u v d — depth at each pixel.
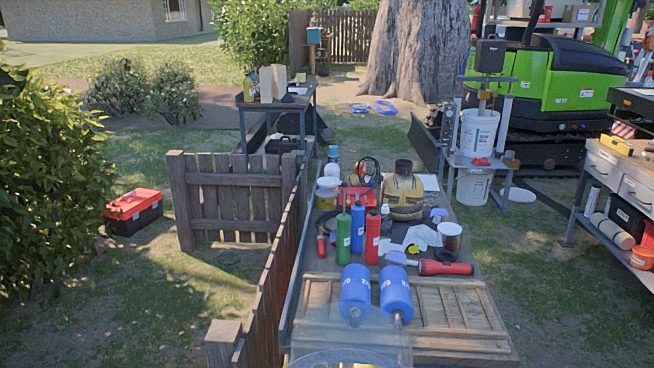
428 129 4.989
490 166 3.330
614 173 2.449
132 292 2.556
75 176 2.246
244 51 9.329
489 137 3.429
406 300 1.198
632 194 2.231
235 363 1.159
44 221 2.089
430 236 1.700
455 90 7.696
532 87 3.900
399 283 1.262
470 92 4.453
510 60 3.965
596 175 2.633
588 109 3.929
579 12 4.143
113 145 5.185
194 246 3.009
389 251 1.508
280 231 1.819
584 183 2.842
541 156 4.182
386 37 7.729
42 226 2.078
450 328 1.190
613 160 2.470
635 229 2.511
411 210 1.767
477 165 3.352
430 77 7.512
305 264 1.542
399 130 5.769
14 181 2.419
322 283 1.417
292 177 2.675
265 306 1.518
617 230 2.526
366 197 2.036
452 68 7.598
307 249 1.636
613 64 3.801
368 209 1.938
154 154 4.843
